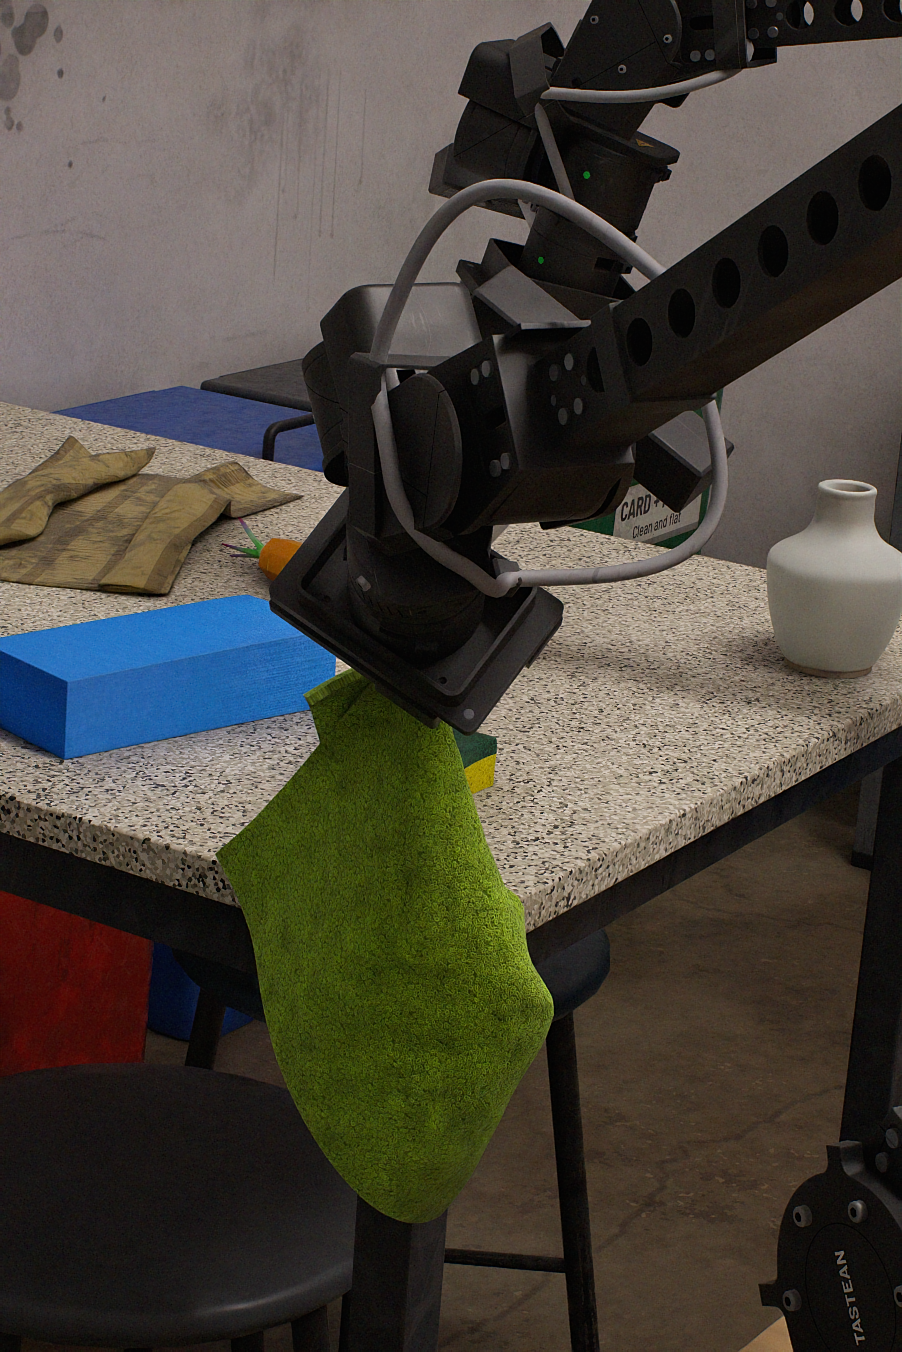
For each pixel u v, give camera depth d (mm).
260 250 3273
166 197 3106
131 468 2084
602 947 2049
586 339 971
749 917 3350
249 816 1442
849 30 1515
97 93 2972
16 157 2888
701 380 944
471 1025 1284
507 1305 2456
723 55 1529
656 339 934
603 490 1026
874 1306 832
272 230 3284
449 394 1028
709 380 946
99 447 2197
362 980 1296
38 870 1496
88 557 1888
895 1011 1924
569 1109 2086
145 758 1516
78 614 1764
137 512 2010
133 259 3082
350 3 3316
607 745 1588
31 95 2887
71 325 3018
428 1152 1317
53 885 1492
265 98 3218
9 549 1894
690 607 1871
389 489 1034
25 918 2600
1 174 2875
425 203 3541
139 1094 1760
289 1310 1558
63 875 1487
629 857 1451
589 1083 2890
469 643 1192
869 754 1783
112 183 3024
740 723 1641
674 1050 2980
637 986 3134
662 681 1710
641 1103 2854
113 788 1469
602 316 958
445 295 1113
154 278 3120
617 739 1599
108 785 1472
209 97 3132
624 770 1549
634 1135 2784
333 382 1118
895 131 816
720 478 1150
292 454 2834
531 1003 1281
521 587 1197
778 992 3144
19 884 1506
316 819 1324
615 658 1749
